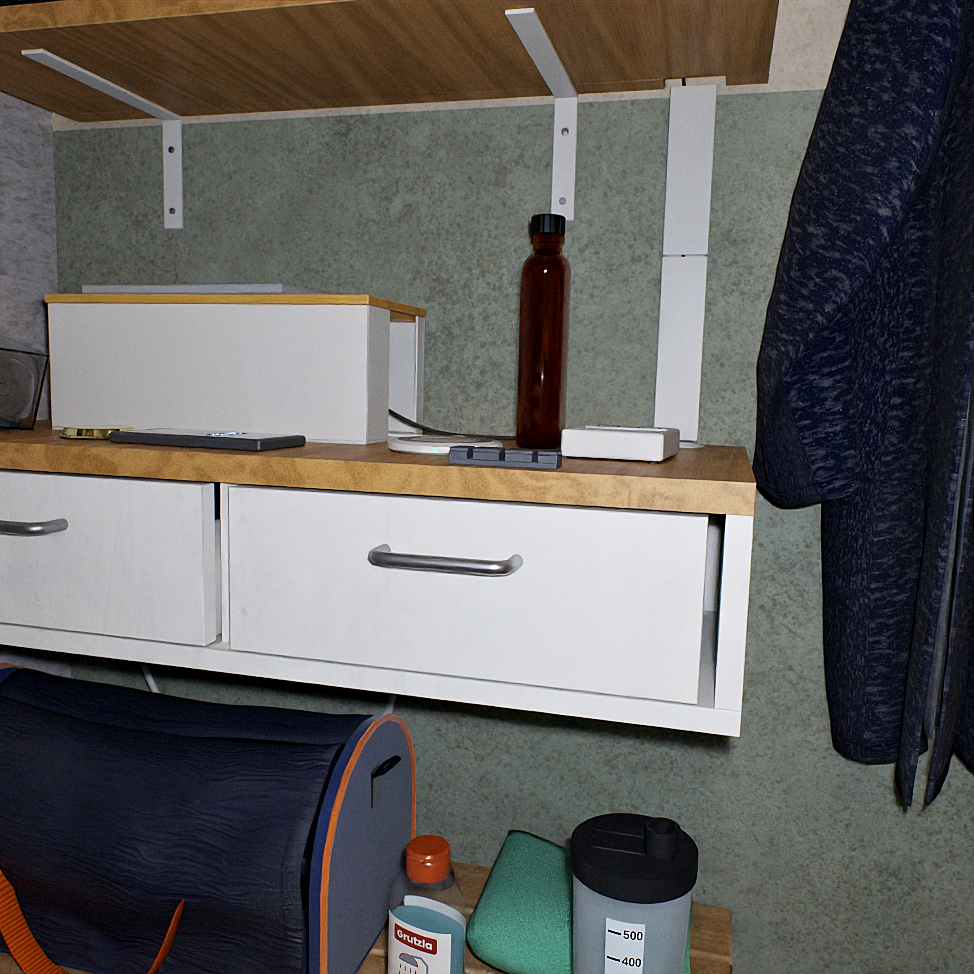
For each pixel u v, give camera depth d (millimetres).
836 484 806
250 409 820
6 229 1016
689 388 891
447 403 984
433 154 957
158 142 1041
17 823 811
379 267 987
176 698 945
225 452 683
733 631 589
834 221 741
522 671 629
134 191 1056
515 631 627
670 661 600
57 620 730
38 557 728
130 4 746
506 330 957
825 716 915
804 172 794
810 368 804
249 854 748
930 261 784
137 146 1049
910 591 831
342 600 659
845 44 763
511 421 967
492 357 965
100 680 1150
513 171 936
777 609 916
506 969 784
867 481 810
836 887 932
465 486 622
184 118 1029
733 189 881
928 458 825
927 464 829
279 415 813
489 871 1007
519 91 905
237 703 1100
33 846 802
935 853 902
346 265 997
